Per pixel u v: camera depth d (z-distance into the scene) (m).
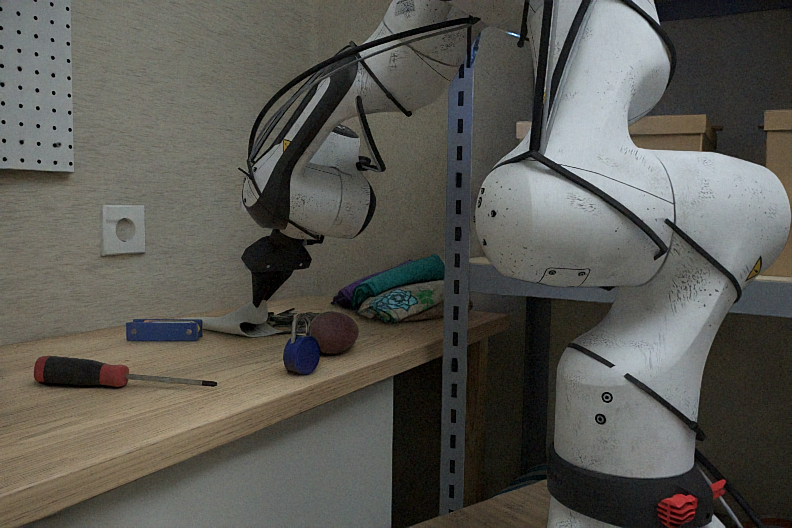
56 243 1.045
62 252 1.054
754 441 1.171
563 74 0.551
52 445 0.576
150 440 0.593
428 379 1.478
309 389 0.785
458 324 0.989
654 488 0.507
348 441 0.908
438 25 0.732
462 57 0.819
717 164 0.523
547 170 0.490
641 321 0.540
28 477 0.508
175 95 1.229
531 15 0.606
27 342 0.997
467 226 0.971
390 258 1.505
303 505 0.828
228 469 0.711
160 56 1.195
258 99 1.419
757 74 1.132
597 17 0.551
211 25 1.294
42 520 0.531
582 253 0.490
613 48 0.539
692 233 0.501
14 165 0.960
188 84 1.254
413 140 1.457
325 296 1.599
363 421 0.938
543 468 1.226
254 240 1.433
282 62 1.479
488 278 0.964
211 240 1.326
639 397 0.506
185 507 0.661
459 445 1.001
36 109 0.983
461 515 0.760
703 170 0.514
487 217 0.508
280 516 0.791
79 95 1.064
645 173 0.499
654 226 0.494
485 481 1.427
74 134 1.060
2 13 0.933
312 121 0.836
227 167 1.353
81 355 0.918
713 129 0.970
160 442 0.599
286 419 0.790
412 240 1.475
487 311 1.400
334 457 0.881
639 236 0.493
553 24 0.481
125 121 1.140
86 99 1.075
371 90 0.816
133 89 1.150
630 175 0.495
